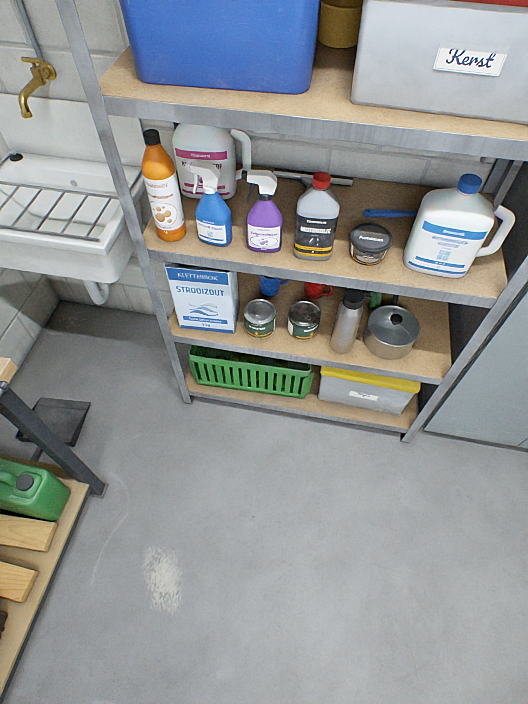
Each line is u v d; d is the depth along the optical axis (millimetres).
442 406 1630
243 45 795
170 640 1445
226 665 1408
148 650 1429
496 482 1752
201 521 1659
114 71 908
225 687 1376
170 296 2080
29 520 1470
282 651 1430
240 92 861
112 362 2064
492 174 1285
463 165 1292
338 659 1419
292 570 1566
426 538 1630
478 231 998
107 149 948
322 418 1907
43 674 1391
